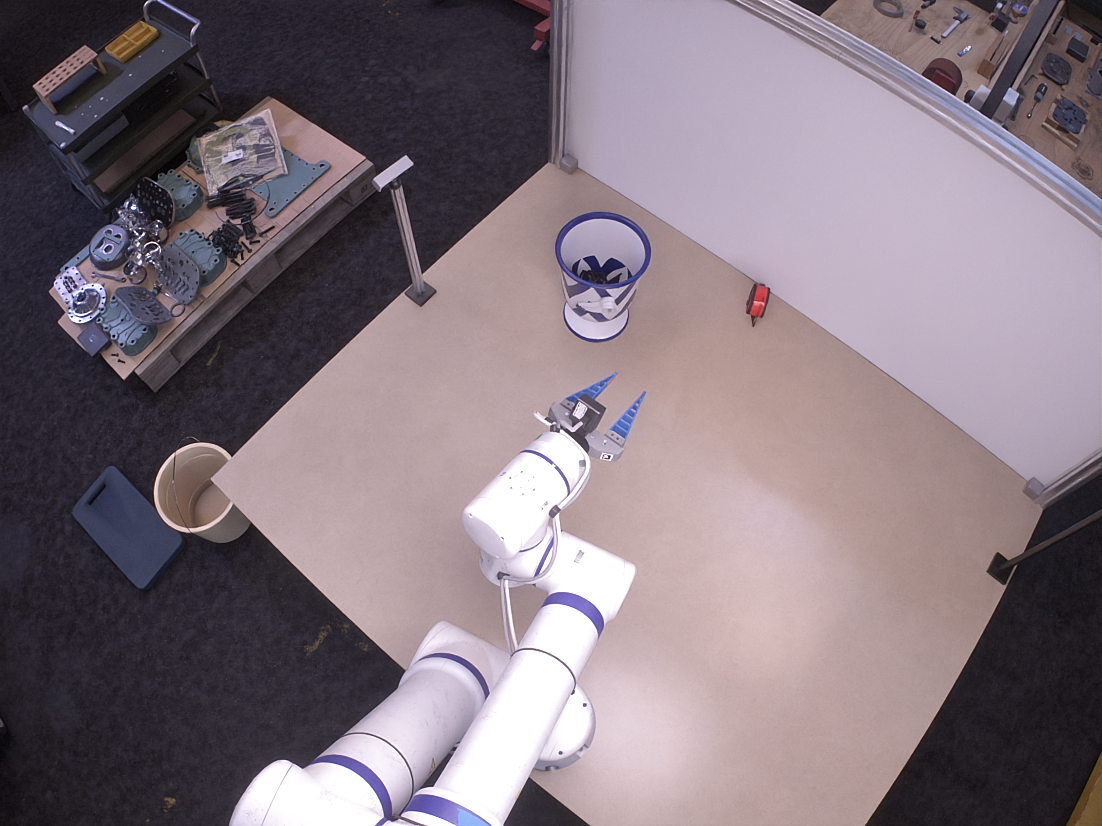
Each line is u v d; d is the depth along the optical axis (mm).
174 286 2618
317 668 2251
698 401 1867
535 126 3196
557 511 1124
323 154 2930
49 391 2639
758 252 1924
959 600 1654
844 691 1571
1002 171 1248
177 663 2235
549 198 2127
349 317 2781
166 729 2141
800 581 1679
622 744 1528
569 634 1068
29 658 2204
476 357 1910
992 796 2063
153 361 2538
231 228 2761
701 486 1775
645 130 1868
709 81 1603
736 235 1934
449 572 1682
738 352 1926
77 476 2495
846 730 1534
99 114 2562
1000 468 1797
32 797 2001
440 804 821
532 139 3162
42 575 2333
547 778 1497
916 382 1847
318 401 1854
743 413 1855
